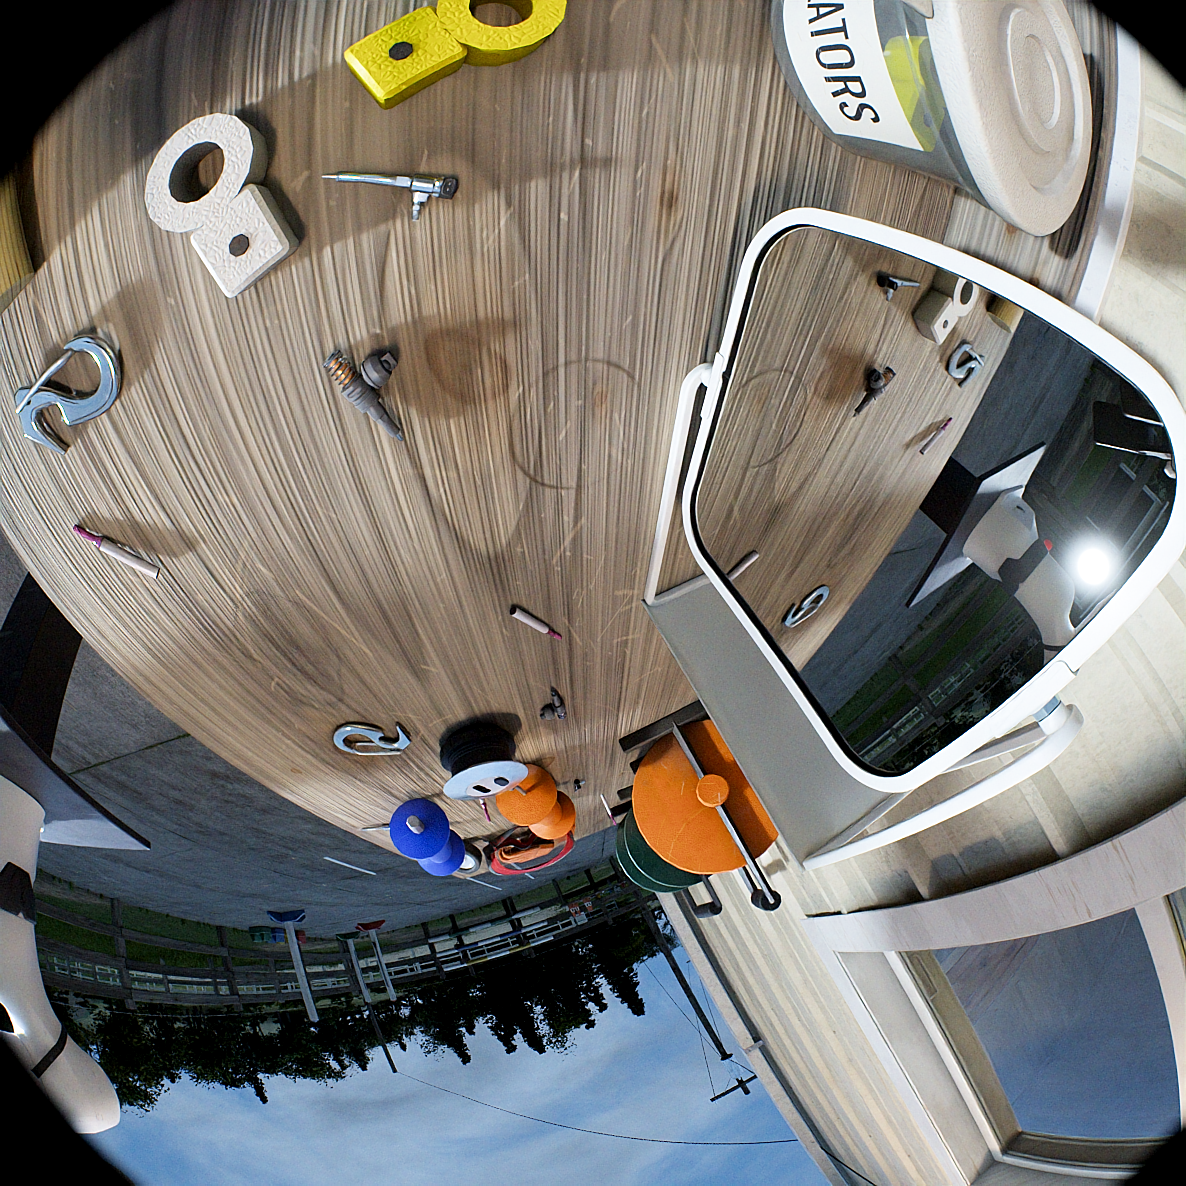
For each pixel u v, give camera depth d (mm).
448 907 6470
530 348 164
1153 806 142
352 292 112
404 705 304
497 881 5780
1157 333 88
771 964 938
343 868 2936
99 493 90
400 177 85
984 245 152
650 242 145
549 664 349
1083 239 88
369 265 108
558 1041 28129
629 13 55
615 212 130
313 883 3001
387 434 163
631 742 538
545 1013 33584
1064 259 108
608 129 100
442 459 185
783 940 843
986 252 154
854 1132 584
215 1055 18141
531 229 125
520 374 172
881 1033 476
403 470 179
